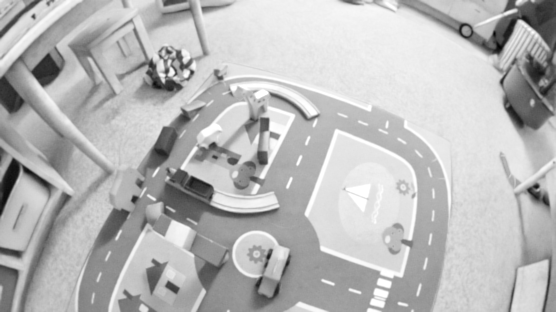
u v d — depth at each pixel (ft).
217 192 1.752
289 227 1.640
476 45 3.575
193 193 1.716
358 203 1.714
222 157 1.939
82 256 1.479
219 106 2.231
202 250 1.253
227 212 1.702
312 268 1.485
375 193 1.750
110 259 1.479
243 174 1.858
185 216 1.685
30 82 0.794
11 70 0.608
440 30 3.598
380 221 1.632
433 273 1.374
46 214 1.440
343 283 1.418
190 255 1.536
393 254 1.494
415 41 3.106
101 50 1.922
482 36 3.417
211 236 1.610
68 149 2.068
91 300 1.273
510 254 1.303
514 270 1.195
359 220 1.646
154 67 2.331
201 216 1.686
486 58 3.287
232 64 2.576
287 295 1.396
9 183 1.400
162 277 1.442
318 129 2.069
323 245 1.565
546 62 1.431
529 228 1.382
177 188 1.802
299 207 1.714
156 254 1.528
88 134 2.162
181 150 1.983
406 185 1.773
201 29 2.362
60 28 0.859
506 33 3.607
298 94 2.247
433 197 1.703
